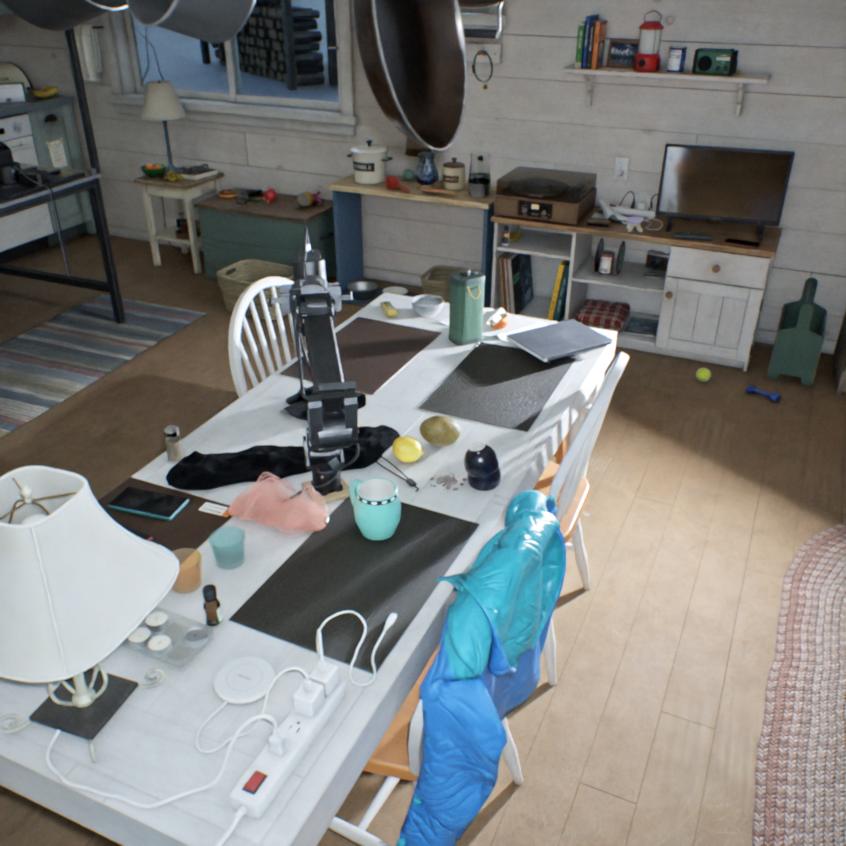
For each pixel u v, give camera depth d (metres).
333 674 1.282
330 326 1.551
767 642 2.472
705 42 3.839
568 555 2.820
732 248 3.775
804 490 3.159
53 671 1.056
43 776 1.205
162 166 5.093
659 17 3.853
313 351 1.514
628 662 2.401
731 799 2.020
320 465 1.762
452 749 1.368
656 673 2.366
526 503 1.614
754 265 3.772
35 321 4.552
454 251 4.829
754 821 1.964
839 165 3.821
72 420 3.612
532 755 2.127
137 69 5.288
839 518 3.006
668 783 2.057
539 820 1.970
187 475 1.829
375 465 1.915
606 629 2.517
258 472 1.853
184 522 1.722
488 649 1.305
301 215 4.690
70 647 1.069
